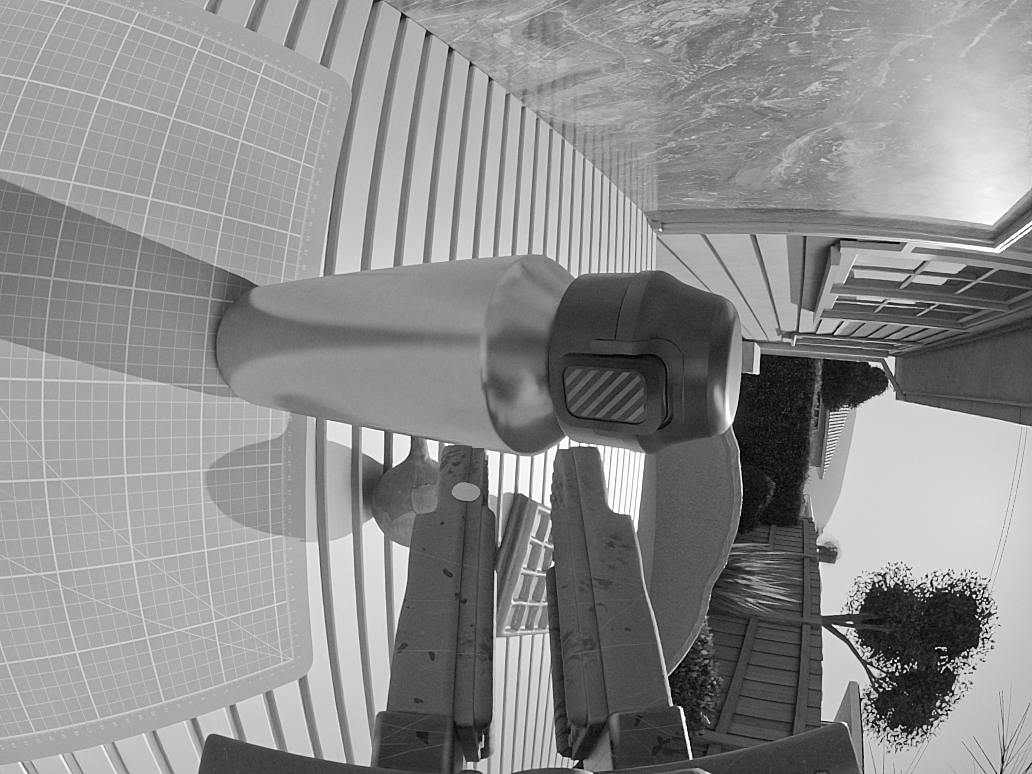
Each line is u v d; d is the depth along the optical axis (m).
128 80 0.166
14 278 0.138
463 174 0.436
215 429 0.254
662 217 0.912
